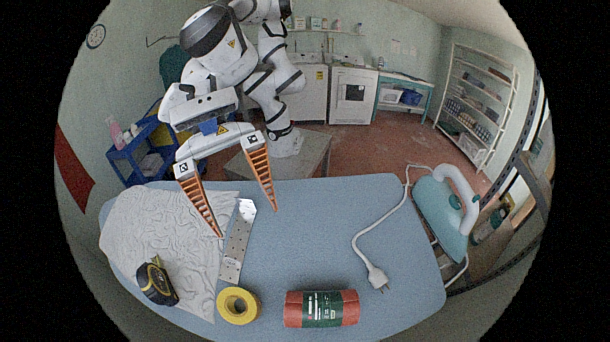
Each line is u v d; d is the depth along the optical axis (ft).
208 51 0.573
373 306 0.523
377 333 0.384
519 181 2.065
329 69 6.564
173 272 0.590
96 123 1.248
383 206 1.031
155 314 0.650
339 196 1.124
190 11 3.841
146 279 0.337
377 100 7.745
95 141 1.283
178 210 0.974
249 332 0.417
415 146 6.644
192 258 0.706
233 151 6.467
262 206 1.064
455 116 6.309
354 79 6.271
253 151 0.790
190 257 0.707
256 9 0.855
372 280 0.610
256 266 0.736
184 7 3.281
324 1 5.553
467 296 0.632
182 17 3.540
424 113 8.217
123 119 2.329
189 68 0.734
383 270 0.682
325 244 0.849
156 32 2.541
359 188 1.173
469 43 3.684
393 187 1.160
